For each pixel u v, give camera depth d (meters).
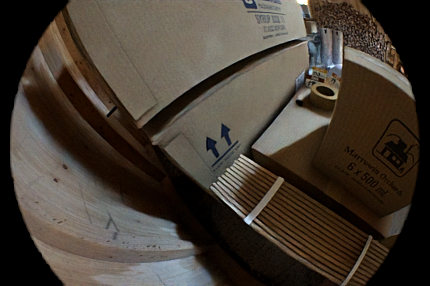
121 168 0.510
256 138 0.360
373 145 0.072
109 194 0.299
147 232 0.323
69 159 0.193
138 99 0.130
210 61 0.168
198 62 0.158
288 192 0.179
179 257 0.302
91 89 0.648
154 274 0.175
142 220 0.358
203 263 0.383
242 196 0.205
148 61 0.117
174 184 0.886
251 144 0.356
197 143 0.227
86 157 0.288
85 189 0.205
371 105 0.057
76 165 0.216
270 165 0.308
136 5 0.061
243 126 0.292
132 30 0.082
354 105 0.081
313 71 0.427
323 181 0.195
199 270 0.317
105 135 0.506
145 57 0.112
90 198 0.204
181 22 0.110
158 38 0.108
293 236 0.130
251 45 0.196
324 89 0.312
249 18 0.159
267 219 0.166
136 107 0.133
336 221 0.107
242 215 0.184
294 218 0.147
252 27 0.174
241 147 0.327
